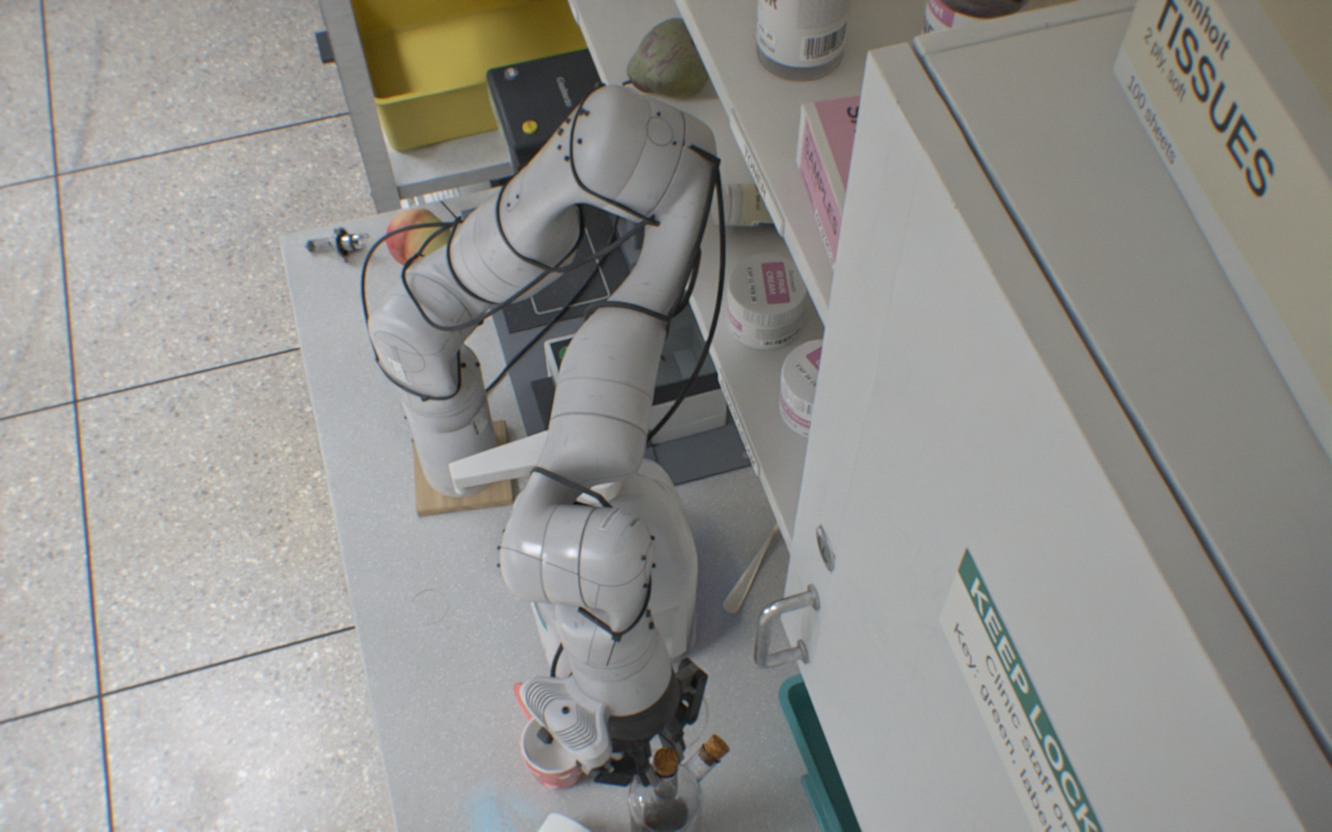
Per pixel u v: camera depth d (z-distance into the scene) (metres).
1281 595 0.423
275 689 2.442
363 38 2.040
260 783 2.349
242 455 2.709
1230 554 0.431
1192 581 0.427
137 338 2.867
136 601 2.537
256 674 2.457
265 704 2.426
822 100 0.905
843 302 0.676
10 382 2.808
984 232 0.505
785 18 0.873
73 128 3.200
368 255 1.354
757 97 0.907
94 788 2.346
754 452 1.111
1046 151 0.525
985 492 0.556
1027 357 0.484
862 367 0.673
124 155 3.152
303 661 2.470
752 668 1.498
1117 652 0.473
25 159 3.147
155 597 2.541
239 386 2.799
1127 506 0.442
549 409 1.624
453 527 1.596
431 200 2.203
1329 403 0.442
